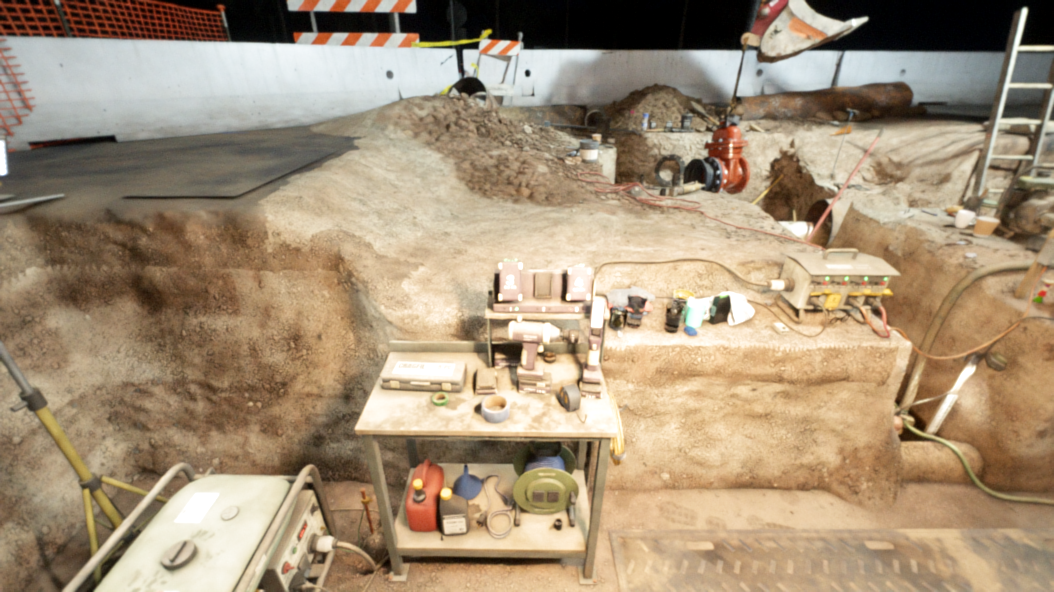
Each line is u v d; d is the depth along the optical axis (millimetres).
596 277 2256
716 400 2061
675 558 1899
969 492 2194
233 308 2242
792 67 7054
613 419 1462
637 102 6382
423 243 2482
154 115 4015
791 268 2003
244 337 2253
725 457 2164
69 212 2149
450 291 2019
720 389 2013
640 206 3224
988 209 3065
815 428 2112
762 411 2066
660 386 1986
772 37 3695
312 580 1823
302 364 2272
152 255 2175
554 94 6702
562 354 1794
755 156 5717
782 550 1928
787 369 1891
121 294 2307
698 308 1997
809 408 2047
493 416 1429
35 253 2213
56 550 1914
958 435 2351
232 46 4377
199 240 2127
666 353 1892
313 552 1652
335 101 5145
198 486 1550
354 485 2243
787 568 1858
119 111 3863
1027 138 3980
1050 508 2109
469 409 1506
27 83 3483
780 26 3650
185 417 2310
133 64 3896
